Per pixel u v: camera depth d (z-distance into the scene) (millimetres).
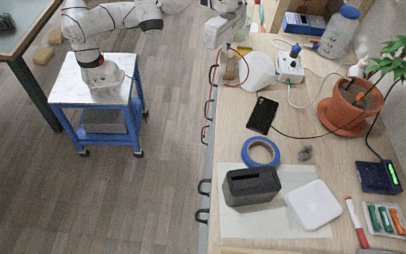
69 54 1457
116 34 2514
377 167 763
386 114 881
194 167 1735
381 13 959
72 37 1024
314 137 823
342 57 1081
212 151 981
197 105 2050
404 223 675
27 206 1524
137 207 1562
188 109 2022
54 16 2647
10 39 1282
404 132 792
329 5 1391
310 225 645
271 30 1166
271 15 1305
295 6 1281
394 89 854
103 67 1279
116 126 1536
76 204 1552
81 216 1513
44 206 1532
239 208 687
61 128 1823
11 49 1240
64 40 2427
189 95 2107
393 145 832
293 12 1308
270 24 1164
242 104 899
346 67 1045
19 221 1471
